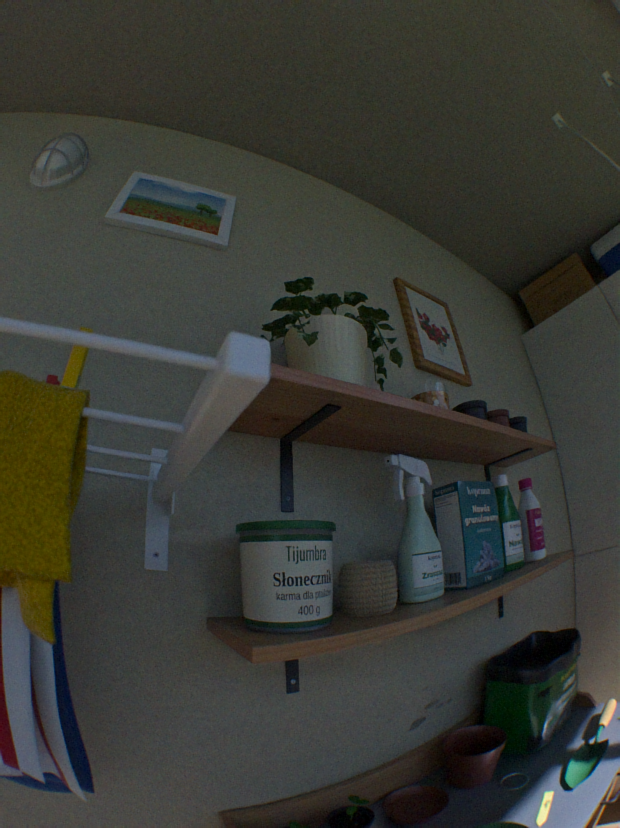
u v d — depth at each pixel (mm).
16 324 106
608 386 894
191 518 426
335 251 820
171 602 369
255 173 826
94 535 357
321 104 722
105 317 470
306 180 938
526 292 1340
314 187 938
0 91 406
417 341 792
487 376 961
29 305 410
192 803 227
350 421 477
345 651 439
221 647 370
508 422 680
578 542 901
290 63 591
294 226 786
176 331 521
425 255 1101
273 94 688
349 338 473
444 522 532
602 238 958
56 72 447
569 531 946
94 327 455
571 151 679
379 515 567
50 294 434
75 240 487
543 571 485
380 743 382
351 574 388
